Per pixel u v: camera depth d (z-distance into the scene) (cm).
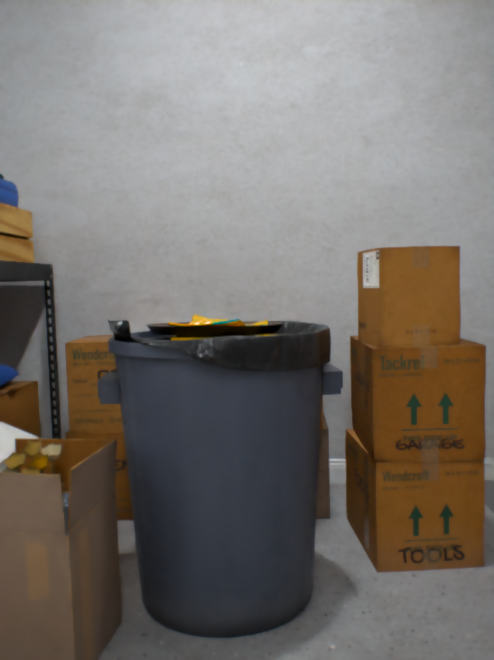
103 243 253.8
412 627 147.5
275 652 139.1
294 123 245.9
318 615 154.1
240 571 142.7
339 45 242.7
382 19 241.0
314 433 153.5
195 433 138.2
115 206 252.4
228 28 244.6
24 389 233.3
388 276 168.8
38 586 127.0
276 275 250.8
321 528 208.5
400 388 171.6
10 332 258.8
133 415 147.4
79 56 248.7
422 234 246.3
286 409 142.6
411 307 170.1
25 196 254.2
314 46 243.3
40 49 249.4
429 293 170.3
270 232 249.6
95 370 218.0
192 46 245.9
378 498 174.1
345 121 244.7
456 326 171.8
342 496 239.0
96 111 250.0
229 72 245.8
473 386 171.2
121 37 247.2
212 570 142.4
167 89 247.7
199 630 145.2
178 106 248.0
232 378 136.4
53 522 125.0
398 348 170.8
